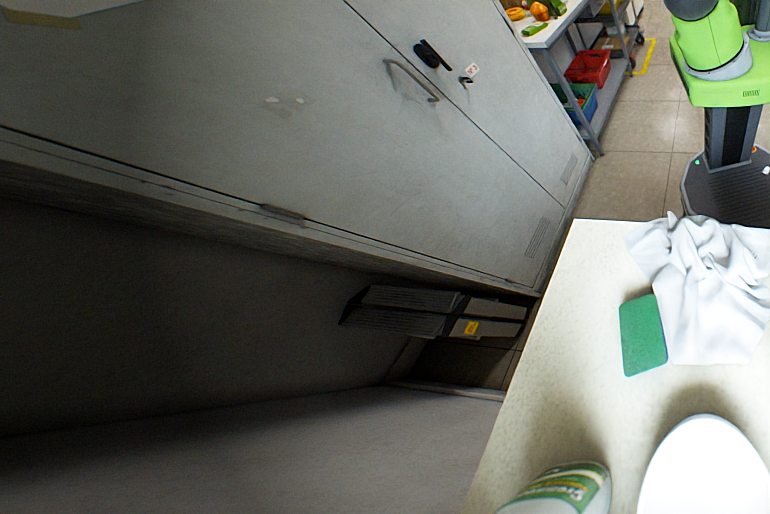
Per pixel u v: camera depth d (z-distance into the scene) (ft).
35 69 0.989
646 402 1.141
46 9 1.003
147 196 1.193
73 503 1.116
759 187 4.160
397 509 1.272
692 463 0.999
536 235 3.922
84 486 1.212
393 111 2.112
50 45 1.011
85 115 1.070
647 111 6.898
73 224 1.667
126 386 1.831
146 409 1.899
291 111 1.597
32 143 0.988
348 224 1.863
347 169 1.851
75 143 1.055
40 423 1.596
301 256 2.452
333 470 1.514
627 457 1.040
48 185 1.179
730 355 1.201
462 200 2.725
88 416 1.720
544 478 0.915
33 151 0.989
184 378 2.035
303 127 1.646
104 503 1.132
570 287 1.475
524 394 1.186
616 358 1.250
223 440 1.698
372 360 3.187
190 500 1.196
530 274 3.809
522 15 4.184
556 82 6.855
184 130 1.273
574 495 0.812
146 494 1.204
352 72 1.865
